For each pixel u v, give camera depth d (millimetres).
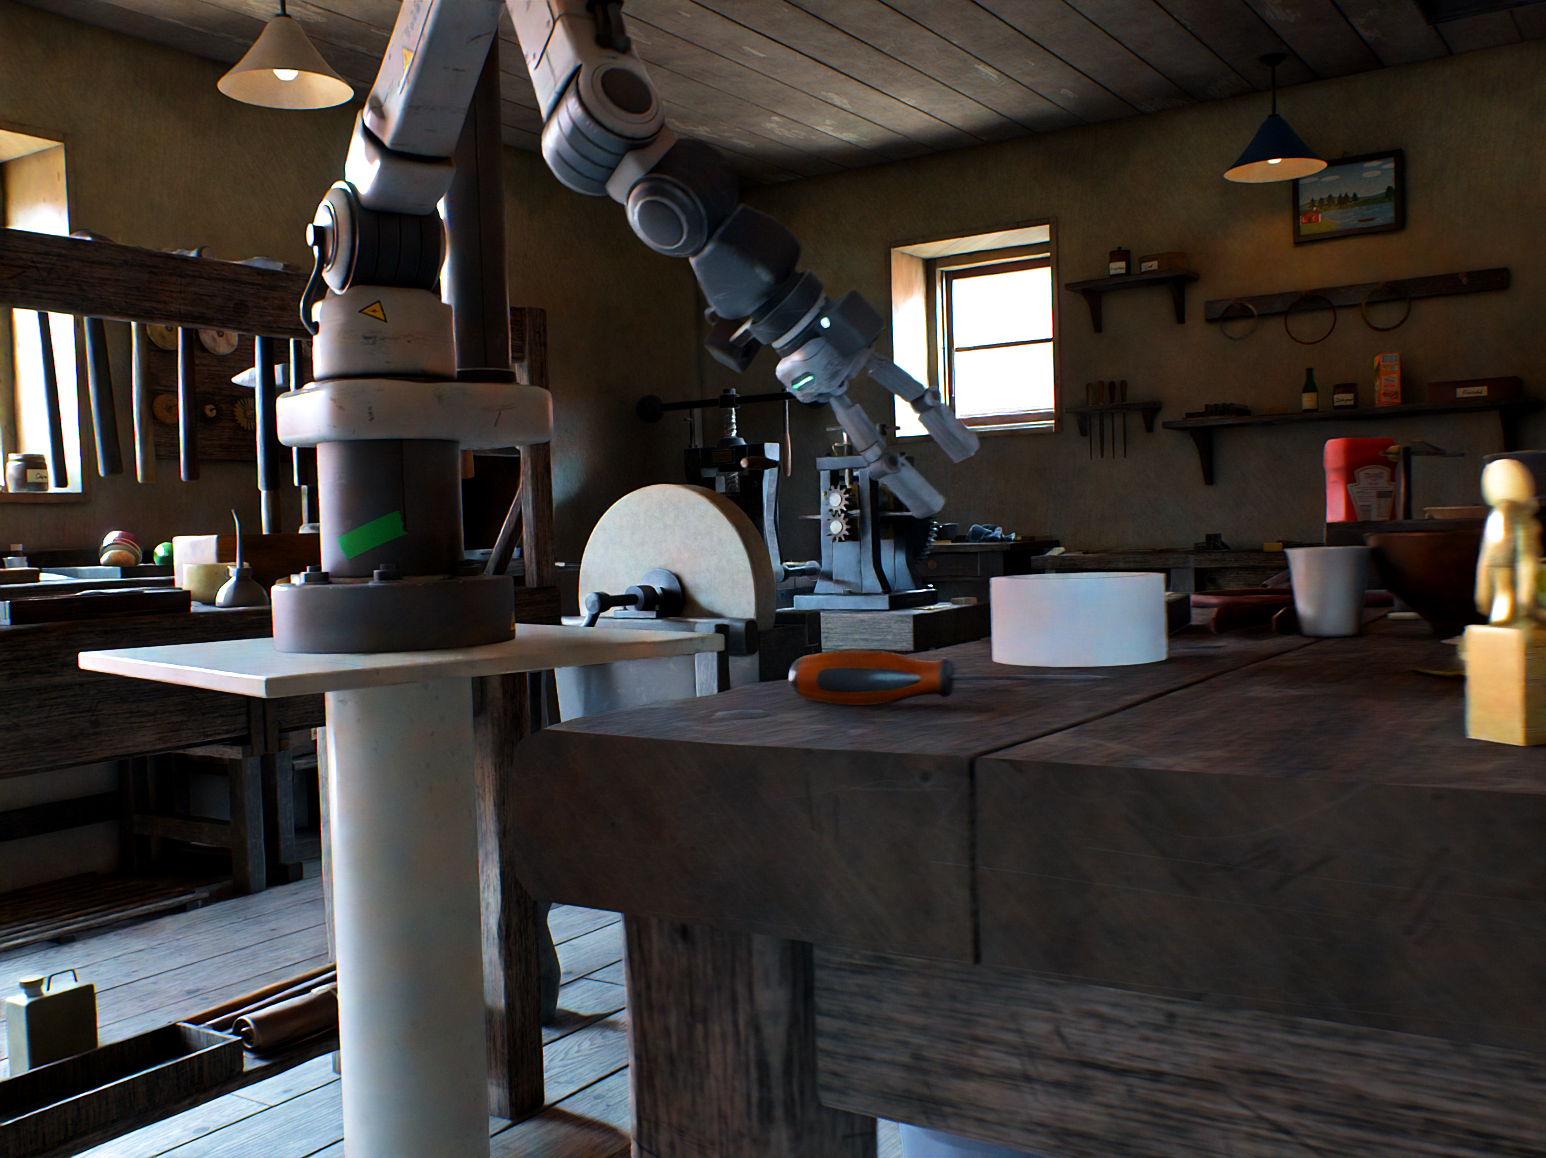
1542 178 4755
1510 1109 472
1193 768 475
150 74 4334
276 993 2317
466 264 1115
